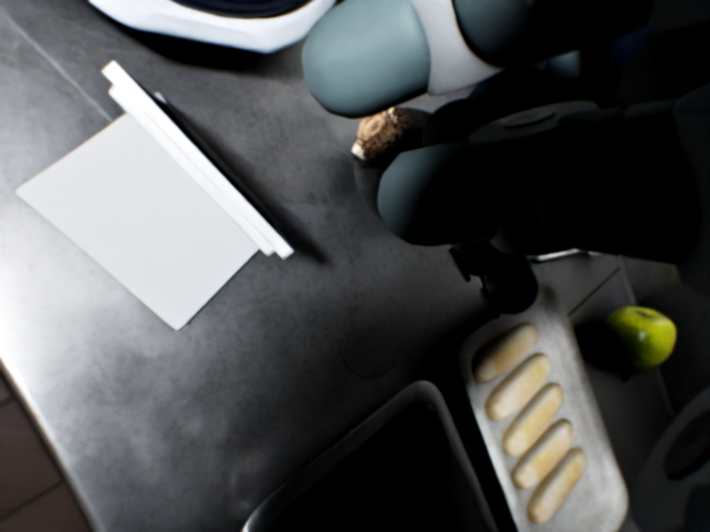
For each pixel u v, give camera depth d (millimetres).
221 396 278
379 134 286
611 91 149
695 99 64
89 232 245
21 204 232
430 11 84
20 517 926
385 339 353
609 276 555
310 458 307
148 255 260
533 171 85
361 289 345
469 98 159
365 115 106
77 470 233
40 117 241
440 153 98
